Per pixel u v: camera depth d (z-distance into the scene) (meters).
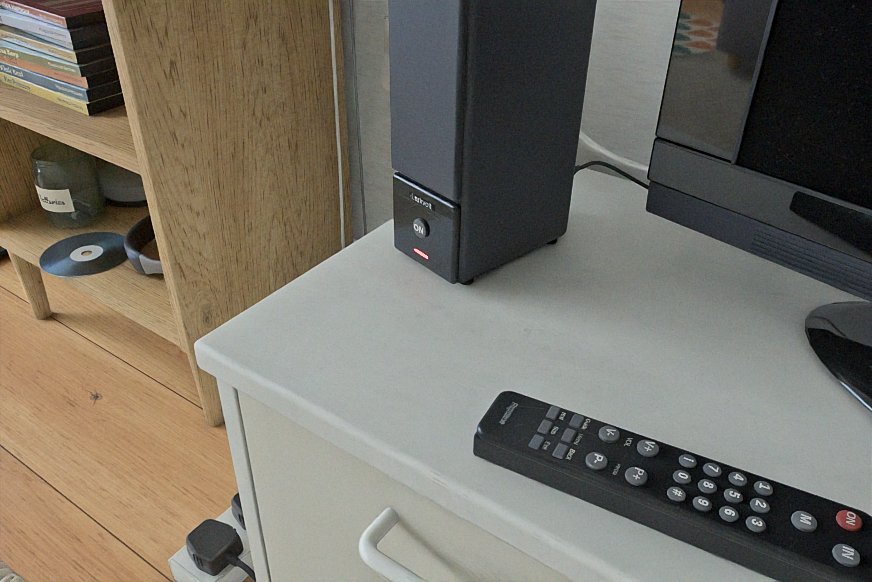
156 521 0.860
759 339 0.507
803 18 0.421
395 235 0.579
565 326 0.516
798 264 0.480
